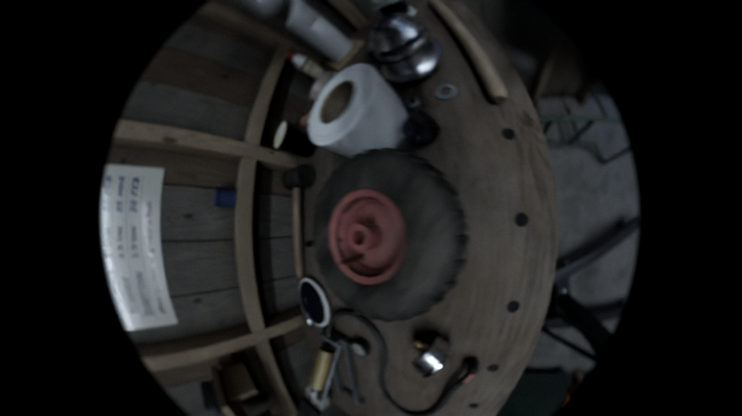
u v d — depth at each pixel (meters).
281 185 0.494
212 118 0.278
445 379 0.177
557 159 0.518
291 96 0.494
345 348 0.295
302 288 0.402
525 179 0.141
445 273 0.141
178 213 0.229
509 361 0.124
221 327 0.280
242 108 0.349
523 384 0.369
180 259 0.225
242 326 0.324
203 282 0.269
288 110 0.492
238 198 0.325
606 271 0.273
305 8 0.175
